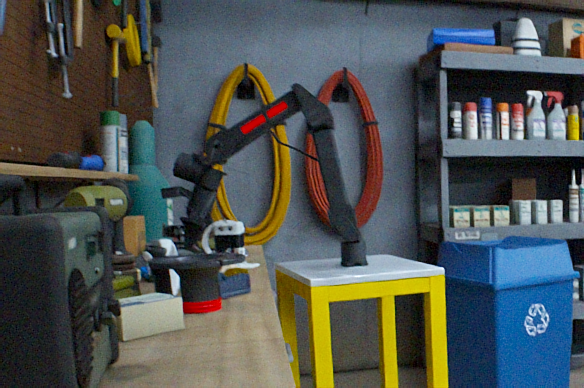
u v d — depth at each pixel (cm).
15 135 127.7
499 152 361.2
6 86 121.5
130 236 198.9
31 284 46.1
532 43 367.4
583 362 401.1
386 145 397.1
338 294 139.9
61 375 47.5
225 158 152.0
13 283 45.4
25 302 45.9
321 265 159.8
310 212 382.1
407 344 409.7
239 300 125.4
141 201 238.8
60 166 131.4
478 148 356.4
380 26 390.5
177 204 352.4
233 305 120.1
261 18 363.2
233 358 82.8
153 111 343.8
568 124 384.4
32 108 139.2
